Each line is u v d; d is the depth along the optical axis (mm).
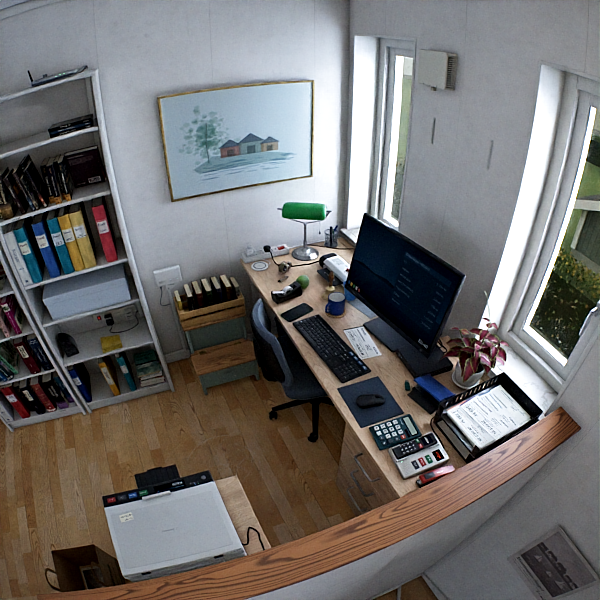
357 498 1724
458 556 2280
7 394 2044
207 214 2233
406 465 1355
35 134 1553
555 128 1161
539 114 1095
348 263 2359
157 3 1387
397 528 1033
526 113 1123
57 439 2215
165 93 1715
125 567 1002
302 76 1915
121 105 1662
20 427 2254
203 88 1773
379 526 1042
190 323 2380
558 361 1526
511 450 1214
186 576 908
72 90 1505
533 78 1026
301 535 1820
